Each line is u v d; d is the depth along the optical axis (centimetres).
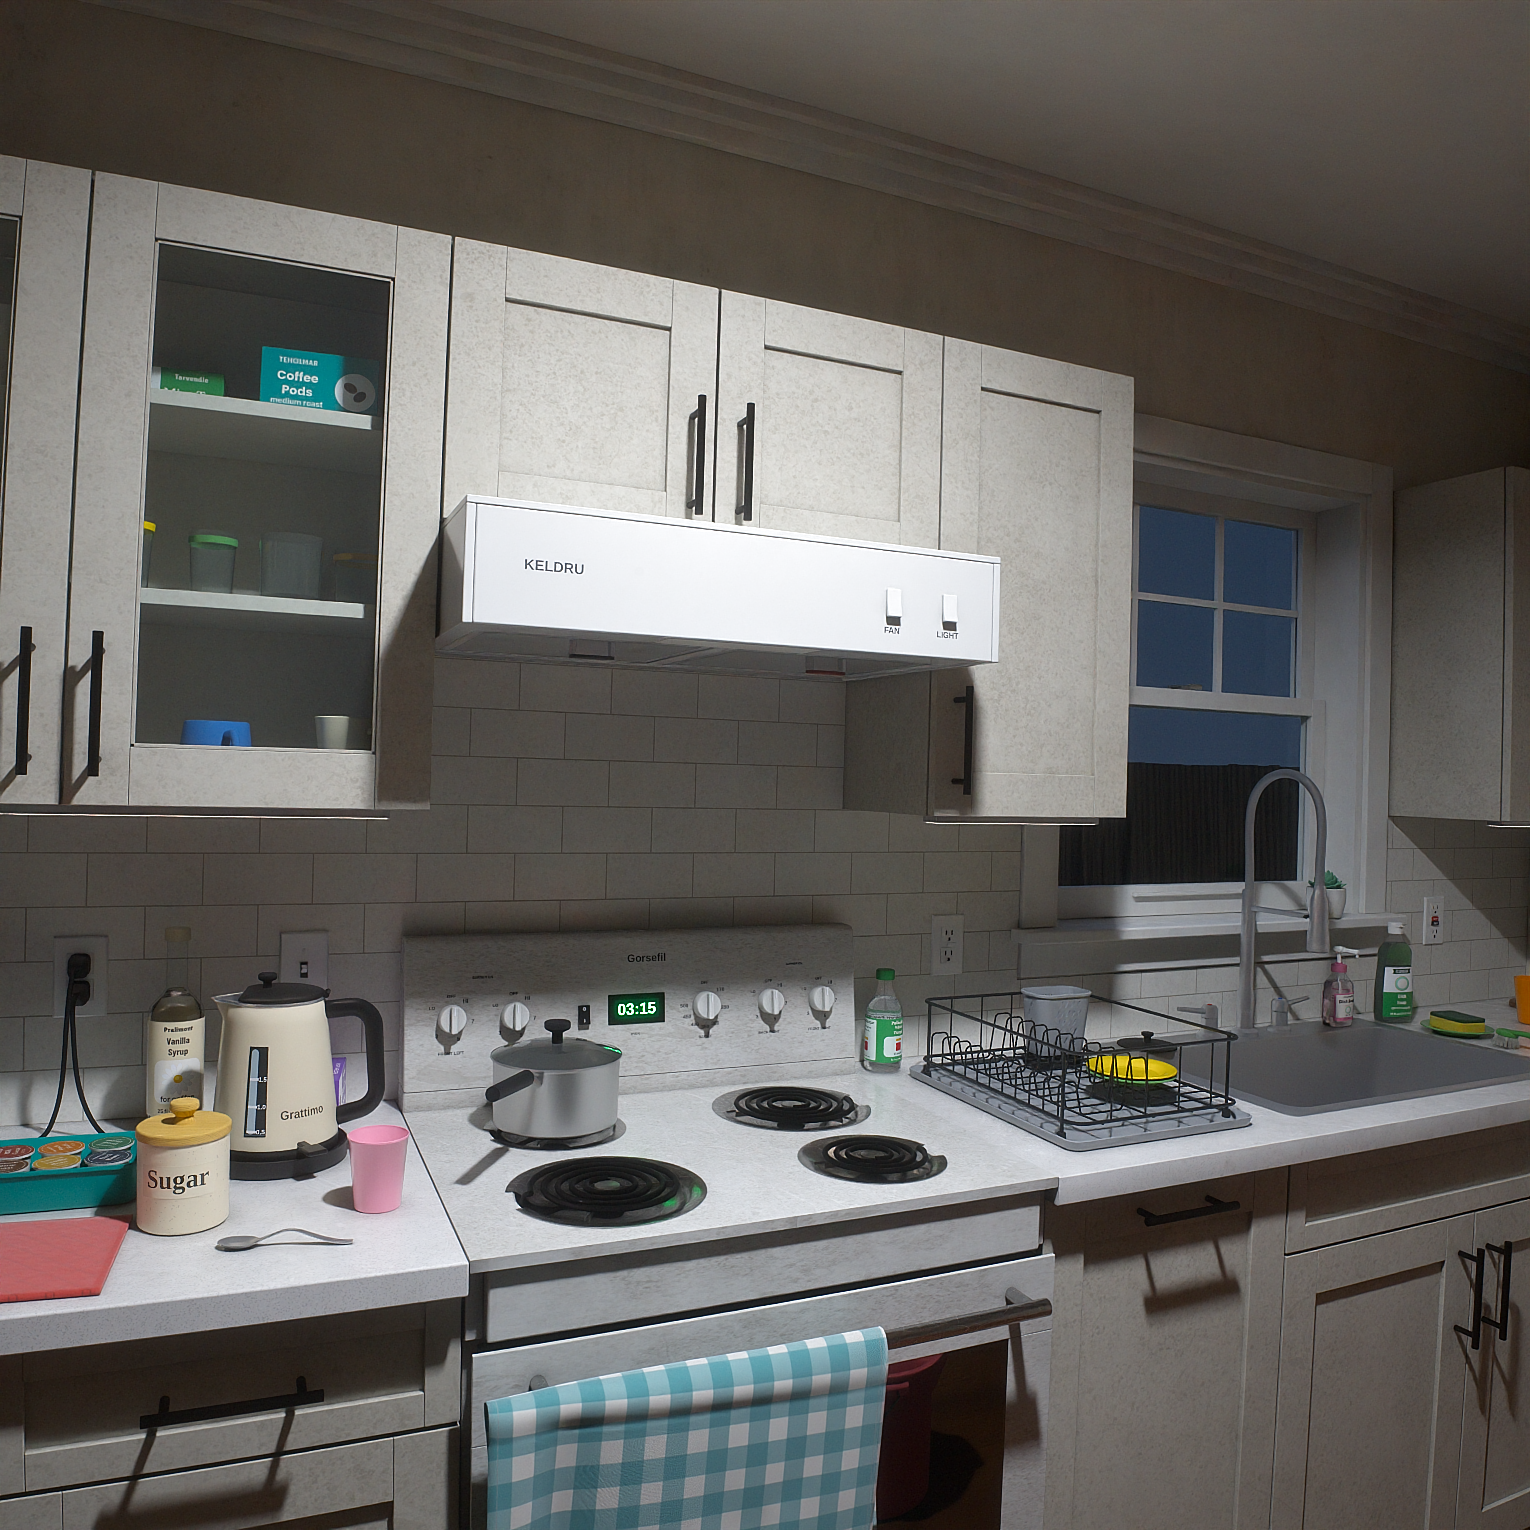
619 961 187.2
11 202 131.5
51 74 159.0
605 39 183.2
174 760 139.3
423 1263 120.0
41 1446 107.6
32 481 132.8
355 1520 119.5
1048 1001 202.8
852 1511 131.2
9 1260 113.7
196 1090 156.7
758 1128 170.0
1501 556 244.9
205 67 167.4
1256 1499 171.7
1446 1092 196.4
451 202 182.4
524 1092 158.5
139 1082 164.1
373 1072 152.8
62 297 133.9
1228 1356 169.9
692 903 198.8
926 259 218.3
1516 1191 196.7
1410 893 273.2
